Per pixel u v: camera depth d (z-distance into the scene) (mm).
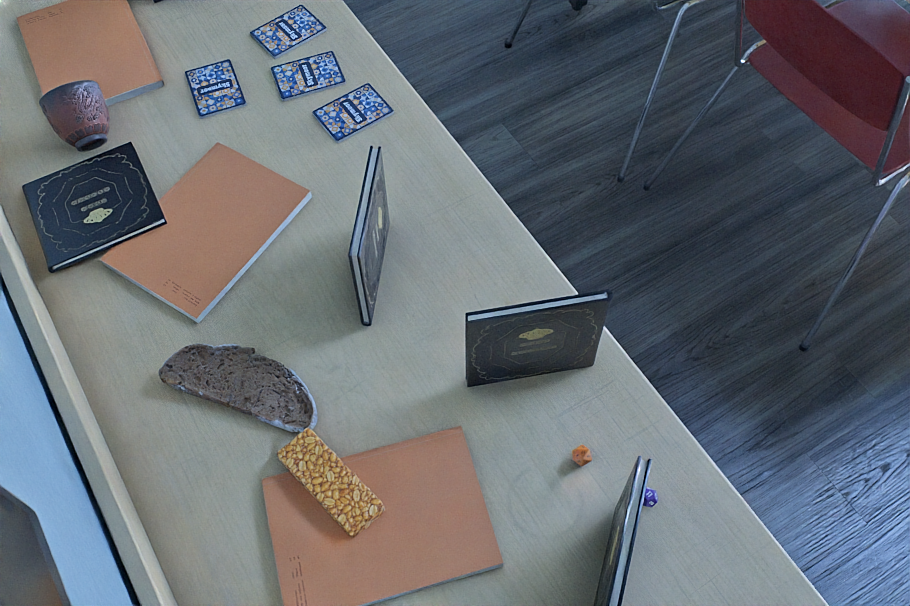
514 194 2226
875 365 1976
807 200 2207
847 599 1723
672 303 2062
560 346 924
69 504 759
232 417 955
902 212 2185
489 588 861
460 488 899
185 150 1143
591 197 2219
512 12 2556
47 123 1168
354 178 1116
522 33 2513
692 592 857
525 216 2192
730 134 2317
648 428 943
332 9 1271
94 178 1100
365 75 1205
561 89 2403
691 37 2497
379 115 1164
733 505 900
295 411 943
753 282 2088
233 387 958
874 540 1780
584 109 2366
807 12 1467
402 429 945
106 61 1207
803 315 2042
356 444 937
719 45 2480
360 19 2548
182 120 1168
